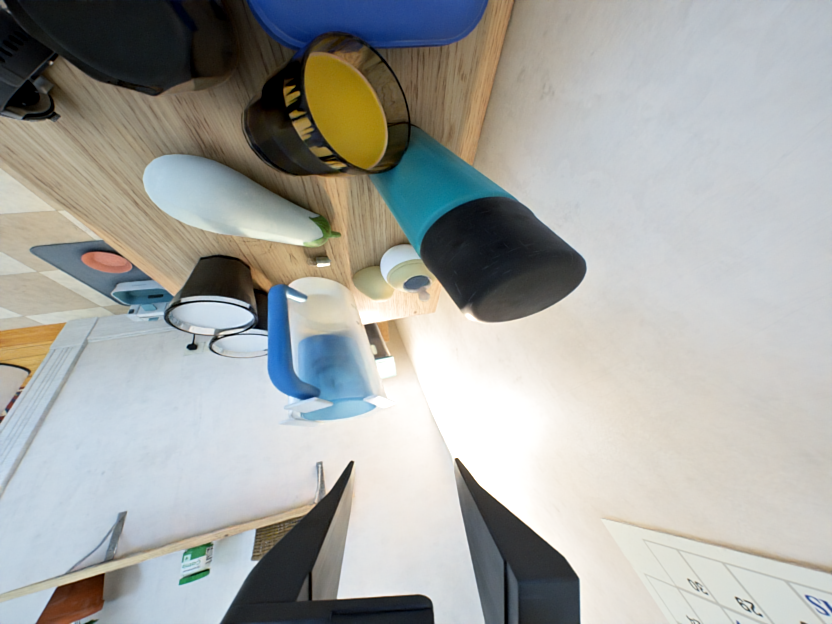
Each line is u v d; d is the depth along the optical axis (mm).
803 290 130
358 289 449
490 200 147
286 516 764
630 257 203
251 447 1031
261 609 80
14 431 1017
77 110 204
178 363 1266
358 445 1053
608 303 230
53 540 827
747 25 125
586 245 235
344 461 1012
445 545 859
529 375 372
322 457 1018
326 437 1068
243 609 80
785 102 121
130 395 1150
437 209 158
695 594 219
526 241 125
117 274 1213
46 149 219
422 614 79
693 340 178
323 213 330
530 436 414
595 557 340
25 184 854
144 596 756
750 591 181
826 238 120
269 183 284
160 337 1363
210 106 220
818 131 115
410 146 213
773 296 140
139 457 991
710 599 209
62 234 1012
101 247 1087
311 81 166
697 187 156
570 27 200
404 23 160
